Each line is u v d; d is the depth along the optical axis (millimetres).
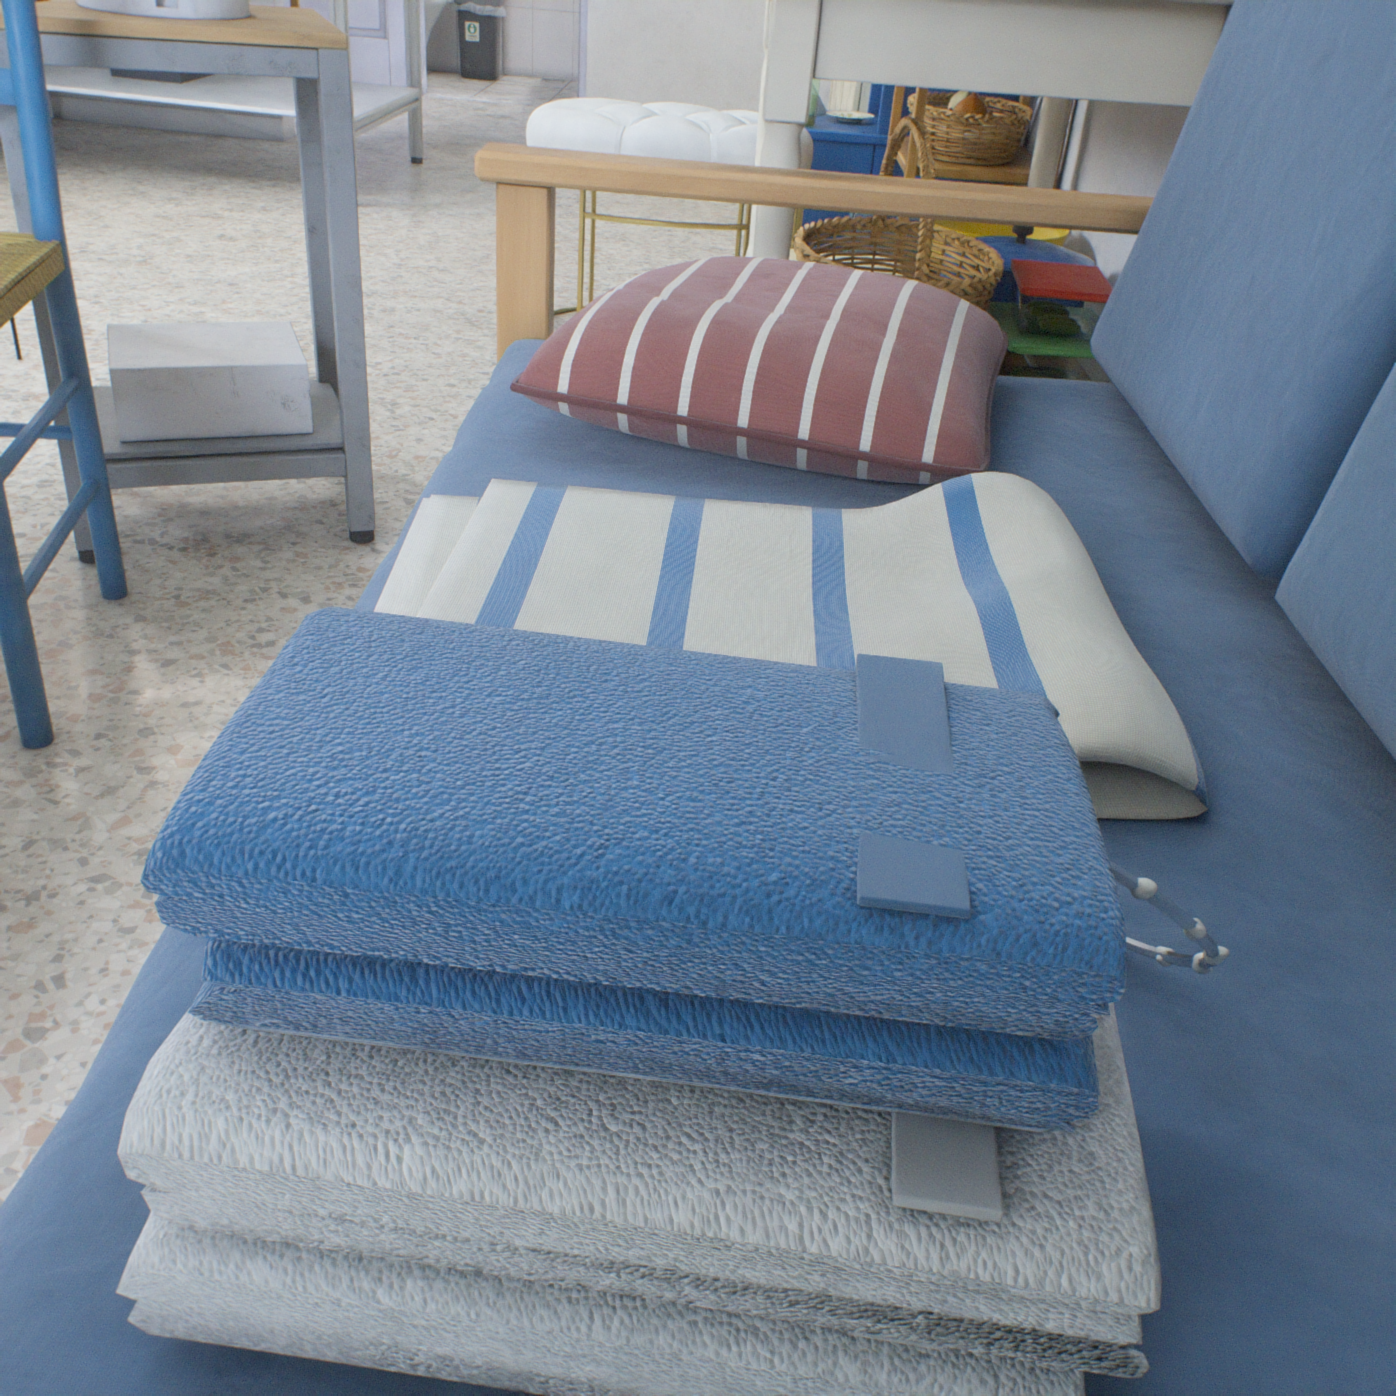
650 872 367
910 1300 386
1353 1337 486
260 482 2146
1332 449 947
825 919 361
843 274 1302
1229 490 1038
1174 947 666
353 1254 426
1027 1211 386
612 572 941
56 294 1564
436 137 5088
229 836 372
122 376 1803
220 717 1549
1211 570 1071
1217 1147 559
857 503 1137
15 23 1449
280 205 3880
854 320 1188
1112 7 1598
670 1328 417
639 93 4643
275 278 3202
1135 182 2212
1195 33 1609
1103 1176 396
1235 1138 564
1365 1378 472
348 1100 399
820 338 1159
